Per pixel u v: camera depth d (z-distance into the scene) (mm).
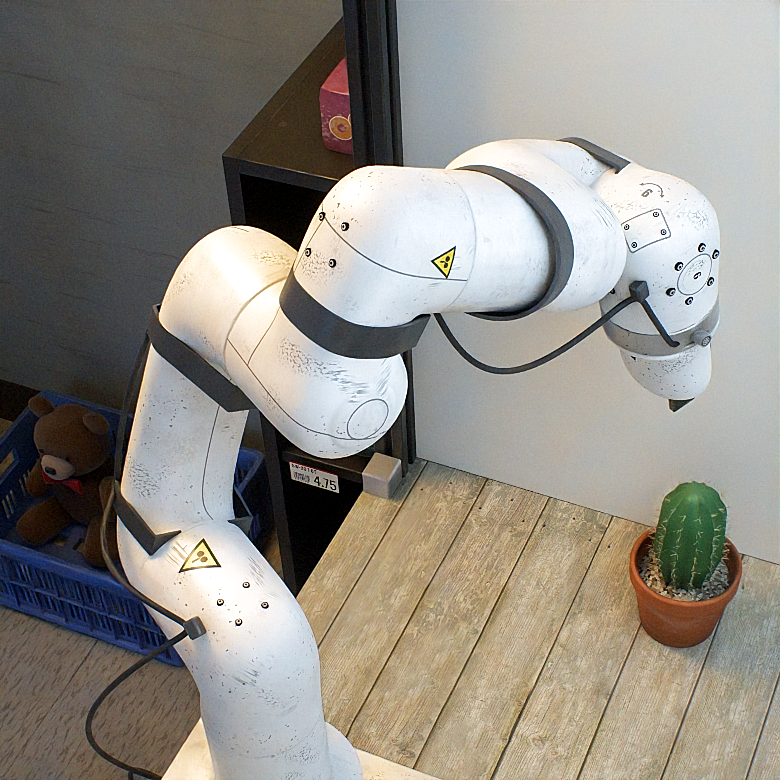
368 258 741
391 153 1123
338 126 1402
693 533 1125
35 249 2166
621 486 1292
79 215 2075
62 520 2263
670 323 921
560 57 1028
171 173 1944
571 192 830
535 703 1181
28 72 1927
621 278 900
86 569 2032
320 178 1399
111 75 1870
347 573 1287
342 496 1963
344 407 777
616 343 958
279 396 784
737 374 1150
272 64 1751
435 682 1200
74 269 2160
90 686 2094
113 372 2289
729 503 1248
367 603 1262
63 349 2303
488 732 1163
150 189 1981
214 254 843
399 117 1118
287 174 1413
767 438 1181
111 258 2109
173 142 1904
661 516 1144
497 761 1144
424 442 1366
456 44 1058
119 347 2240
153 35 1797
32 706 2073
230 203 1471
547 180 830
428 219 748
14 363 2383
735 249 1072
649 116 1029
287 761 947
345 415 779
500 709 1178
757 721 1158
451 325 1250
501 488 1352
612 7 984
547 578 1273
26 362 2367
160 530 935
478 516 1329
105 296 2172
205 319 834
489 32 1039
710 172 1038
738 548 1280
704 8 956
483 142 1106
